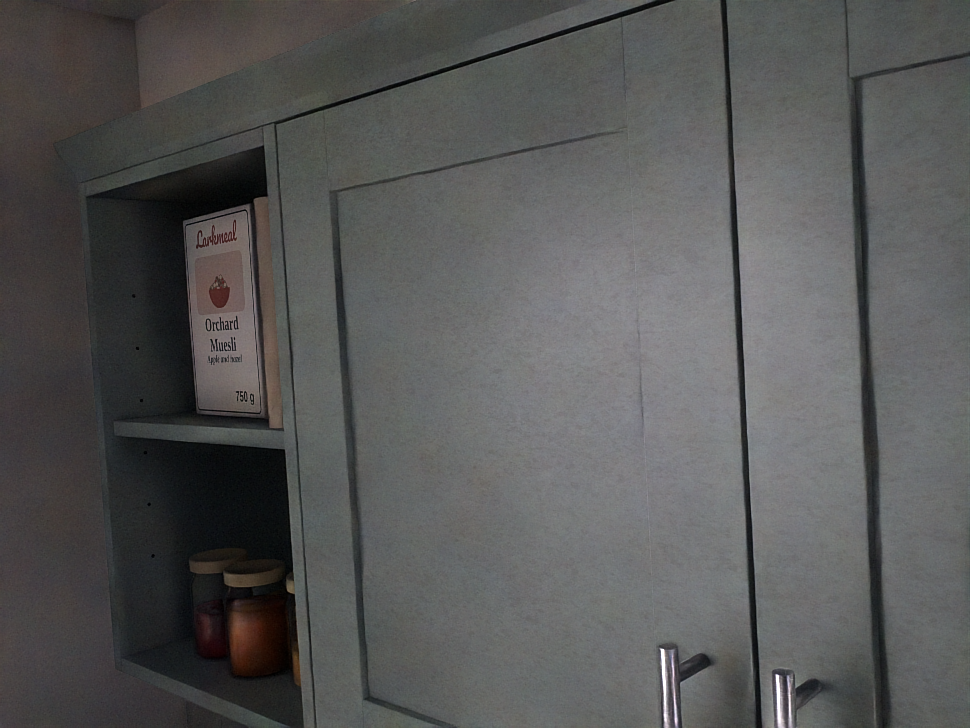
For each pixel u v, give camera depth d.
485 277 0.723
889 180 0.518
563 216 0.669
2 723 1.510
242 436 0.969
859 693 0.541
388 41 0.742
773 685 0.530
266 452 1.315
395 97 0.765
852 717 0.545
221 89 0.890
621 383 0.646
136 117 0.997
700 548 0.604
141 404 1.185
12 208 1.532
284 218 0.876
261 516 1.308
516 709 0.733
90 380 1.619
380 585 0.832
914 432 0.518
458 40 0.706
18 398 1.534
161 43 1.629
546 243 0.681
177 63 1.600
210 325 1.131
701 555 0.604
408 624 0.811
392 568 0.820
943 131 0.498
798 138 0.542
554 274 0.678
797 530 0.559
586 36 0.636
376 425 0.821
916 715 0.528
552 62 0.656
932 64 0.499
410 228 0.775
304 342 0.868
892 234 0.519
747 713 0.590
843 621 0.544
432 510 0.781
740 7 0.560
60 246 1.586
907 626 0.528
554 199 0.673
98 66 1.637
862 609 0.536
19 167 1.540
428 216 0.760
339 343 0.836
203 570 1.124
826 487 0.546
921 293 0.511
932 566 0.517
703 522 0.601
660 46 0.598
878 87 0.518
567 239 0.668
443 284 0.754
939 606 0.516
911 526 0.523
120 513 1.164
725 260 0.578
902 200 0.514
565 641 0.695
